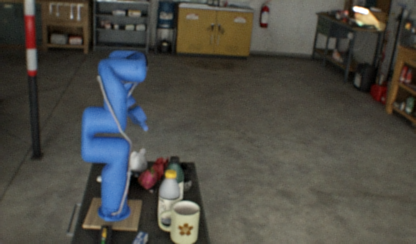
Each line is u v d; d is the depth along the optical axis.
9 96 5.186
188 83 6.303
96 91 5.625
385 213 3.438
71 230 2.894
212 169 3.896
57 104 5.069
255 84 6.556
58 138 4.211
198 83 6.346
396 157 4.487
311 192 3.660
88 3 7.201
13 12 7.065
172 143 4.336
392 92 5.727
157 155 4.059
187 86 6.162
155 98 5.562
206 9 7.570
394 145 4.789
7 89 5.416
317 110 5.678
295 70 7.605
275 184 3.737
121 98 1.571
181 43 7.732
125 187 1.659
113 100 1.562
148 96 5.612
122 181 1.631
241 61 7.872
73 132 4.373
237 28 7.757
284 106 5.710
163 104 5.378
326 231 3.144
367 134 5.031
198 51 7.823
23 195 3.227
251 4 8.125
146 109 5.164
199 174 3.788
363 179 3.960
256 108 5.538
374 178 3.997
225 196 3.484
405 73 5.534
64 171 3.624
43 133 4.287
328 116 5.497
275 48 8.491
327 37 7.833
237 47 7.883
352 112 5.732
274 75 7.152
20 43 7.262
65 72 6.312
